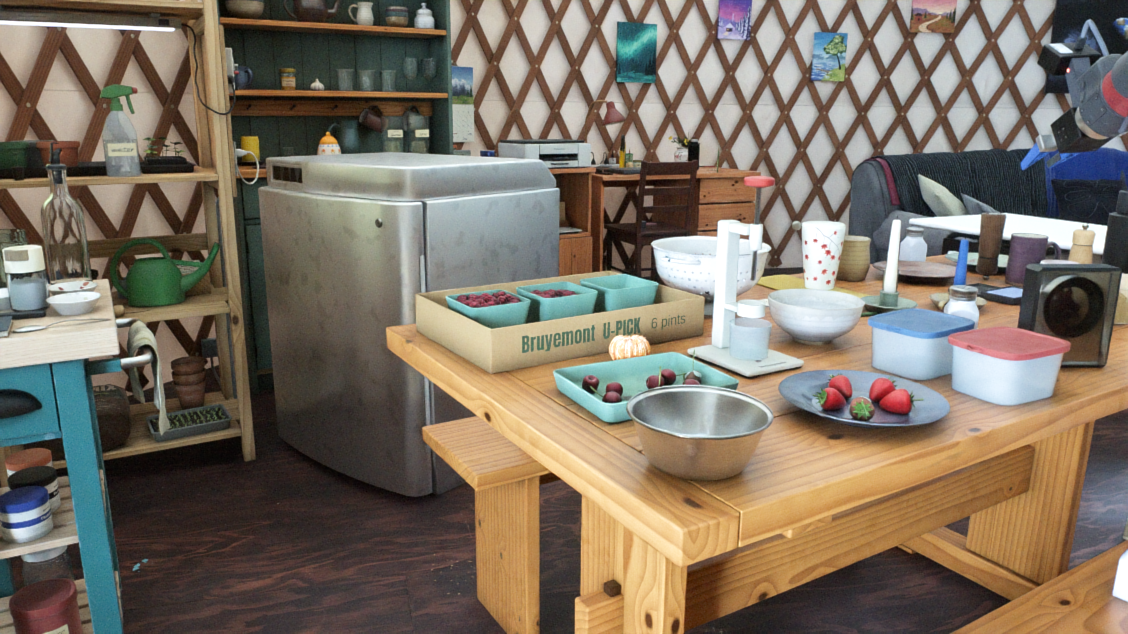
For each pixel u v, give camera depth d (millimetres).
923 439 904
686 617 1294
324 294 2322
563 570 1992
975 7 5643
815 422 954
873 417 953
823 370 1079
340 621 1783
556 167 4382
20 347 1184
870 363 1184
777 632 1753
